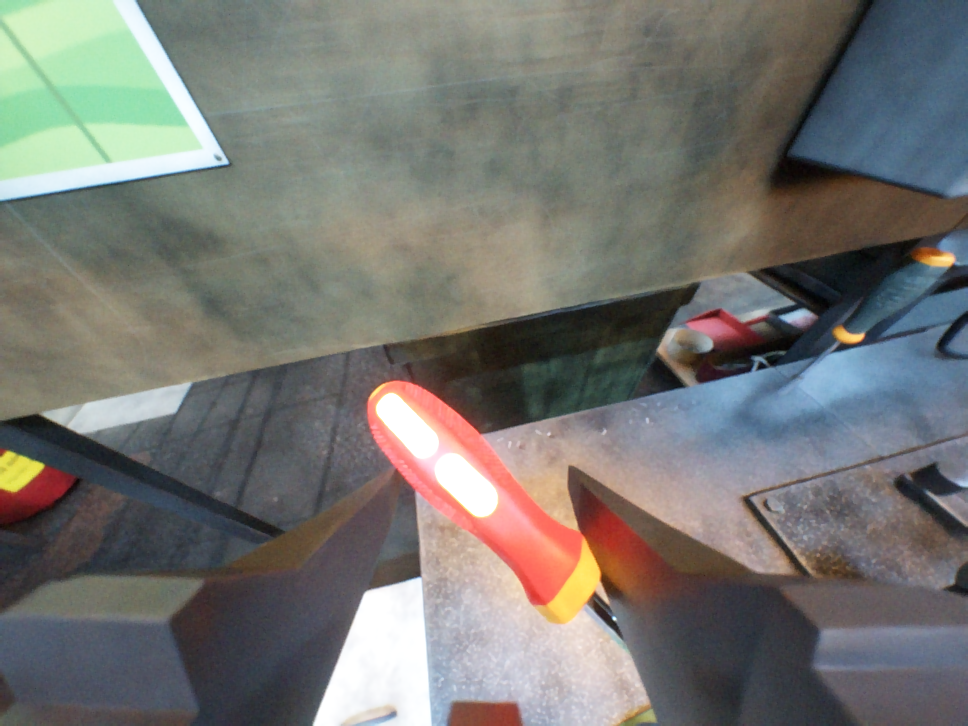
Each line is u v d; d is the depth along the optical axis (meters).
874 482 0.332
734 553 0.309
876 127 0.175
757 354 1.172
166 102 0.145
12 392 0.240
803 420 0.402
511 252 0.242
